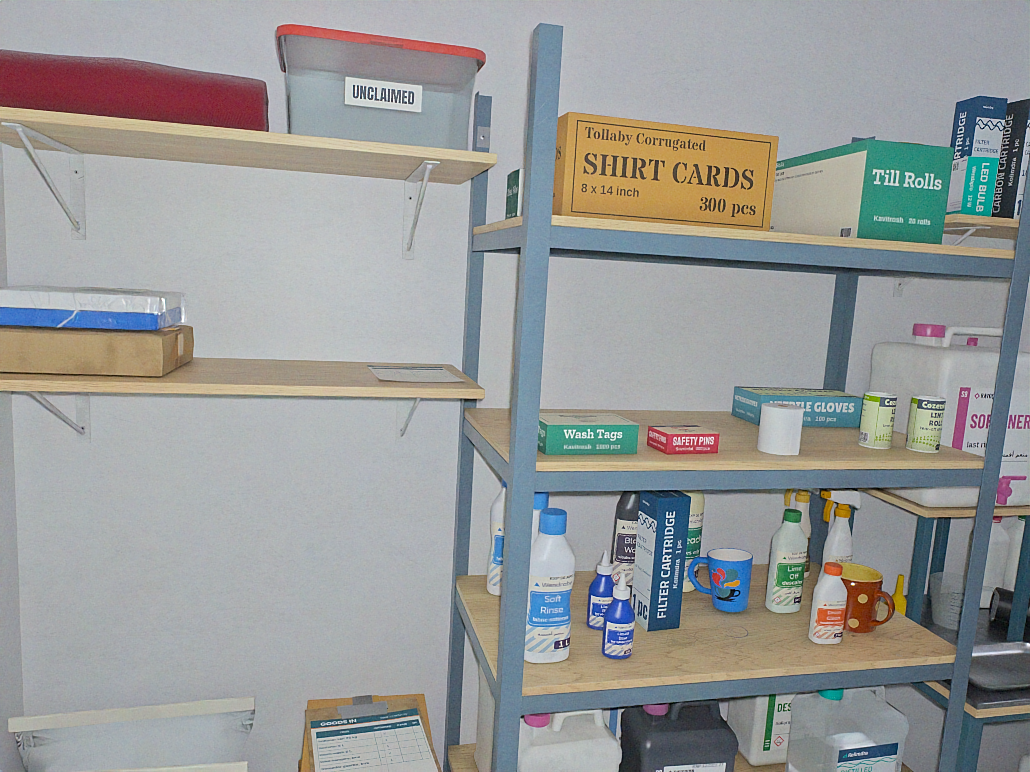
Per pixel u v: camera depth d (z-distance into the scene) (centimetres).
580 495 172.9
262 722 163.9
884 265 127.1
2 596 140.7
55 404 145.1
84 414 146.0
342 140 117.4
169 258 145.8
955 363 157.6
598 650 137.5
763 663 136.1
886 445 143.2
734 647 141.5
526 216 112.8
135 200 142.9
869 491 177.2
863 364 184.8
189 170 144.3
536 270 113.2
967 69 179.1
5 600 142.1
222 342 150.3
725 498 181.6
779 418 132.6
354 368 145.8
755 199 127.7
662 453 129.1
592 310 166.9
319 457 158.1
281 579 160.1
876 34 172.4
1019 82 182.9
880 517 192.8
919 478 135.3
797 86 169.9
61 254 141.5
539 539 130.2
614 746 136.3
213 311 149.0
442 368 152.4
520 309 115.1
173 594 155.5
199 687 159.6
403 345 158.5
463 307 160.2
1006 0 178.7
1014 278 133.0
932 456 139.1
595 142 119.0
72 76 109.5
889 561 195.5
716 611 156.8
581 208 120.0
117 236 143.1
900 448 144.8
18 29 134.5
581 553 175.1
